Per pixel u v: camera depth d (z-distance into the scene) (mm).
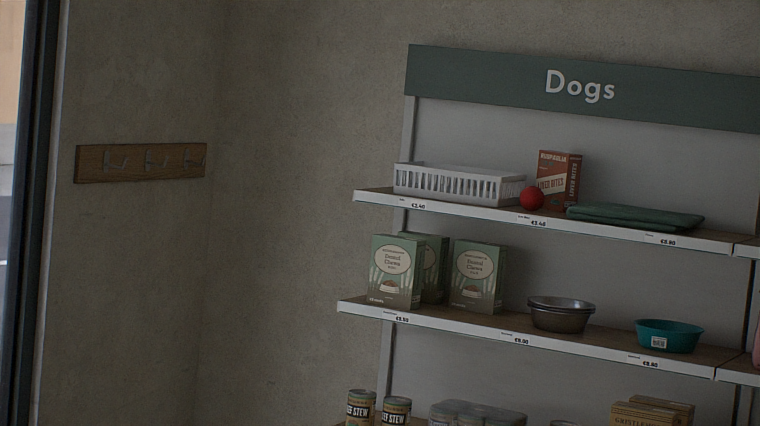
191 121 4479
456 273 4122
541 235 4142
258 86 4547
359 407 4045
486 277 4082
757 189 3882
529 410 4181
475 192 4169
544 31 4149
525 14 4170
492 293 4076
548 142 4120
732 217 3913
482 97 4160
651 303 4017
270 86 4529
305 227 4501
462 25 4253
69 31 3928
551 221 3832
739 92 3856
